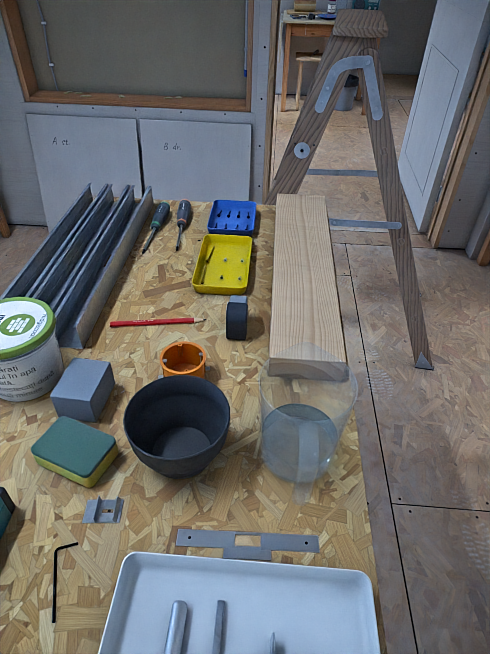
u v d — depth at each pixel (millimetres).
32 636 478
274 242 1059
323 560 540
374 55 1299
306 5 4201
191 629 483
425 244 2642
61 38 2187
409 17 5298
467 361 1933
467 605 1236
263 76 2106
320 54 4324
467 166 2303
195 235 1095
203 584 516
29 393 699
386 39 5452
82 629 483
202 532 560
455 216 2479
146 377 751
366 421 1687
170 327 845
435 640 1174
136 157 2350
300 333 772
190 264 1002
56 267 895
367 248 2596
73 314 866
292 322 793
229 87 2271
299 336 766
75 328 837
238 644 474
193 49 2176
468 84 2209
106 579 520
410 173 3030
